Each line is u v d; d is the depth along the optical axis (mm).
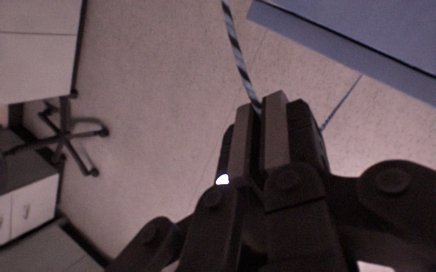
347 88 1021
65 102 1714
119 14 1433
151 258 67
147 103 1506
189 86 1347
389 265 56
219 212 66
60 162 1983
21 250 1886
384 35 184
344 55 218
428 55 176
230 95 1254
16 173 1790
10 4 1158
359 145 1053
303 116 83
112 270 71
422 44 176
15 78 1330
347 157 1085
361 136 1041
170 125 1471
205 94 1316
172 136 1485
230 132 97
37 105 2010
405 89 205
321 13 199
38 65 1388
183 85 1362
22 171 1819
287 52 1087
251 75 1182
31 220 1942
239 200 67
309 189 57
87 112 1765
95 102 1703
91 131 1640
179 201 1589
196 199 1523
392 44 184
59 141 1735
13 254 1851
